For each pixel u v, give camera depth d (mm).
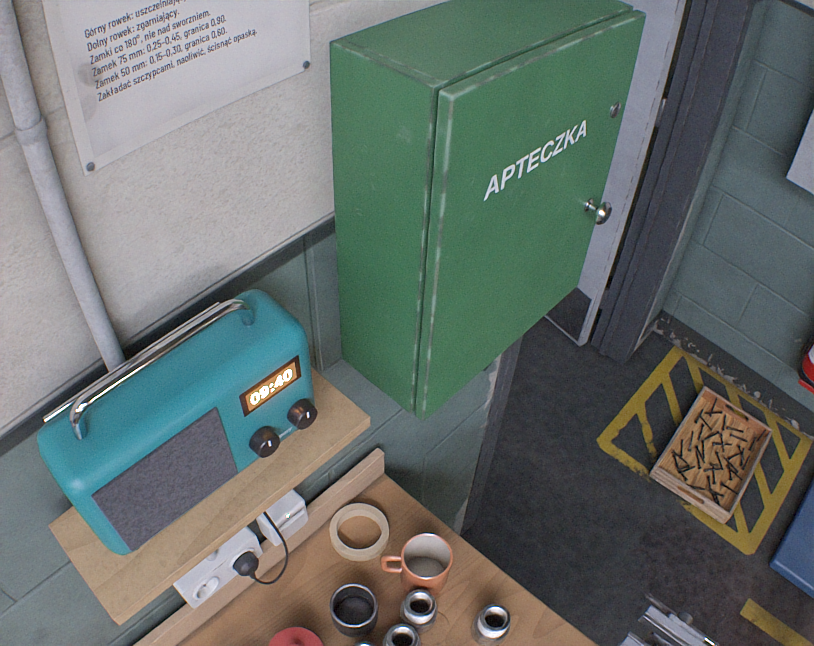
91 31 402
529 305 925
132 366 504
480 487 1904
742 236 2159
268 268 709
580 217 892
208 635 981
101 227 512
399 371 833
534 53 593
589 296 2440
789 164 1879
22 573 637
